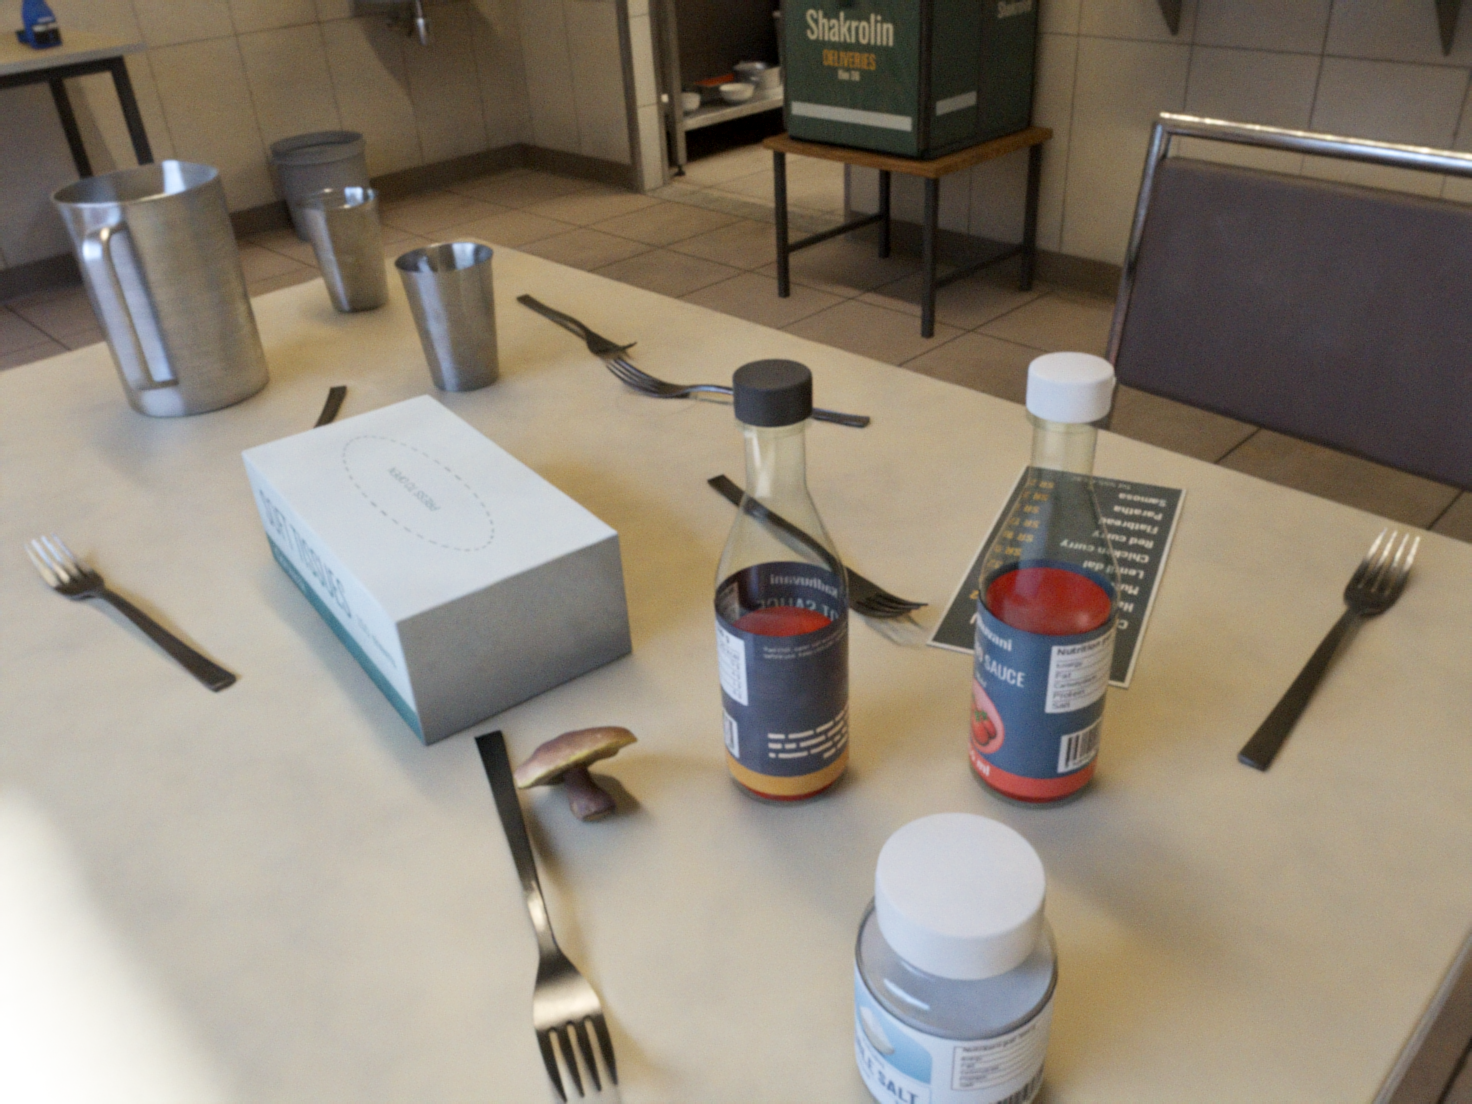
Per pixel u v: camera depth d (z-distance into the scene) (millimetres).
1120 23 2783
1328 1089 376
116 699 590
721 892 462
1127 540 666
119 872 487
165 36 3670
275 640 628
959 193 3310
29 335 3340
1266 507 693
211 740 558
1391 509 2125
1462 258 897
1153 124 1065
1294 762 507
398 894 469
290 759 544
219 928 459
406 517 588
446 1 4289
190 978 438
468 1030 413
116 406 917
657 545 692
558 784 520
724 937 443
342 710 573
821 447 791
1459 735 516
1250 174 1005
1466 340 909
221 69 3822
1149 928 436
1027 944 335
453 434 669
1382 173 2507
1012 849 351
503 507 592
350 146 3882
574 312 1045
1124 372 1139
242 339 899
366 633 561
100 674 609
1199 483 722
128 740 561
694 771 523
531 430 838
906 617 616
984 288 3244
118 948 452
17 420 905
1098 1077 385
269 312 1091
